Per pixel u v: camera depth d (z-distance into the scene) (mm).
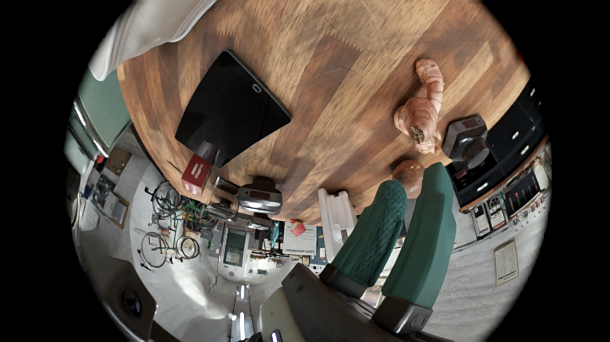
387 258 65
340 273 60
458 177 902
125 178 1091
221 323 1393
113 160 968
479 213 743
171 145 204
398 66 100
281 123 169
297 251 1082
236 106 144
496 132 403
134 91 78
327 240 242
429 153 207
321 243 3067
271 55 104
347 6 57
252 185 267
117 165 1049
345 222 272
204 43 76
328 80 128
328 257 223
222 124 166
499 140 377
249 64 110
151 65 64
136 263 696
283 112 155
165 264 1592
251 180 312
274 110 153
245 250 6288
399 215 80
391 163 242
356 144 208
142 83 77
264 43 92
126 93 69
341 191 343
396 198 83
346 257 64
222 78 111
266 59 107
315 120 175
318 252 3057
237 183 328
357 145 209
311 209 461
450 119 134
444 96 109
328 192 349
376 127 177
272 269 6347
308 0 55
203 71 105
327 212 284
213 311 1709
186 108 134
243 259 6013
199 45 76
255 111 153
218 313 1753
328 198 317
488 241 495
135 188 1200
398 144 199
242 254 6140
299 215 525
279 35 86
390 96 134
